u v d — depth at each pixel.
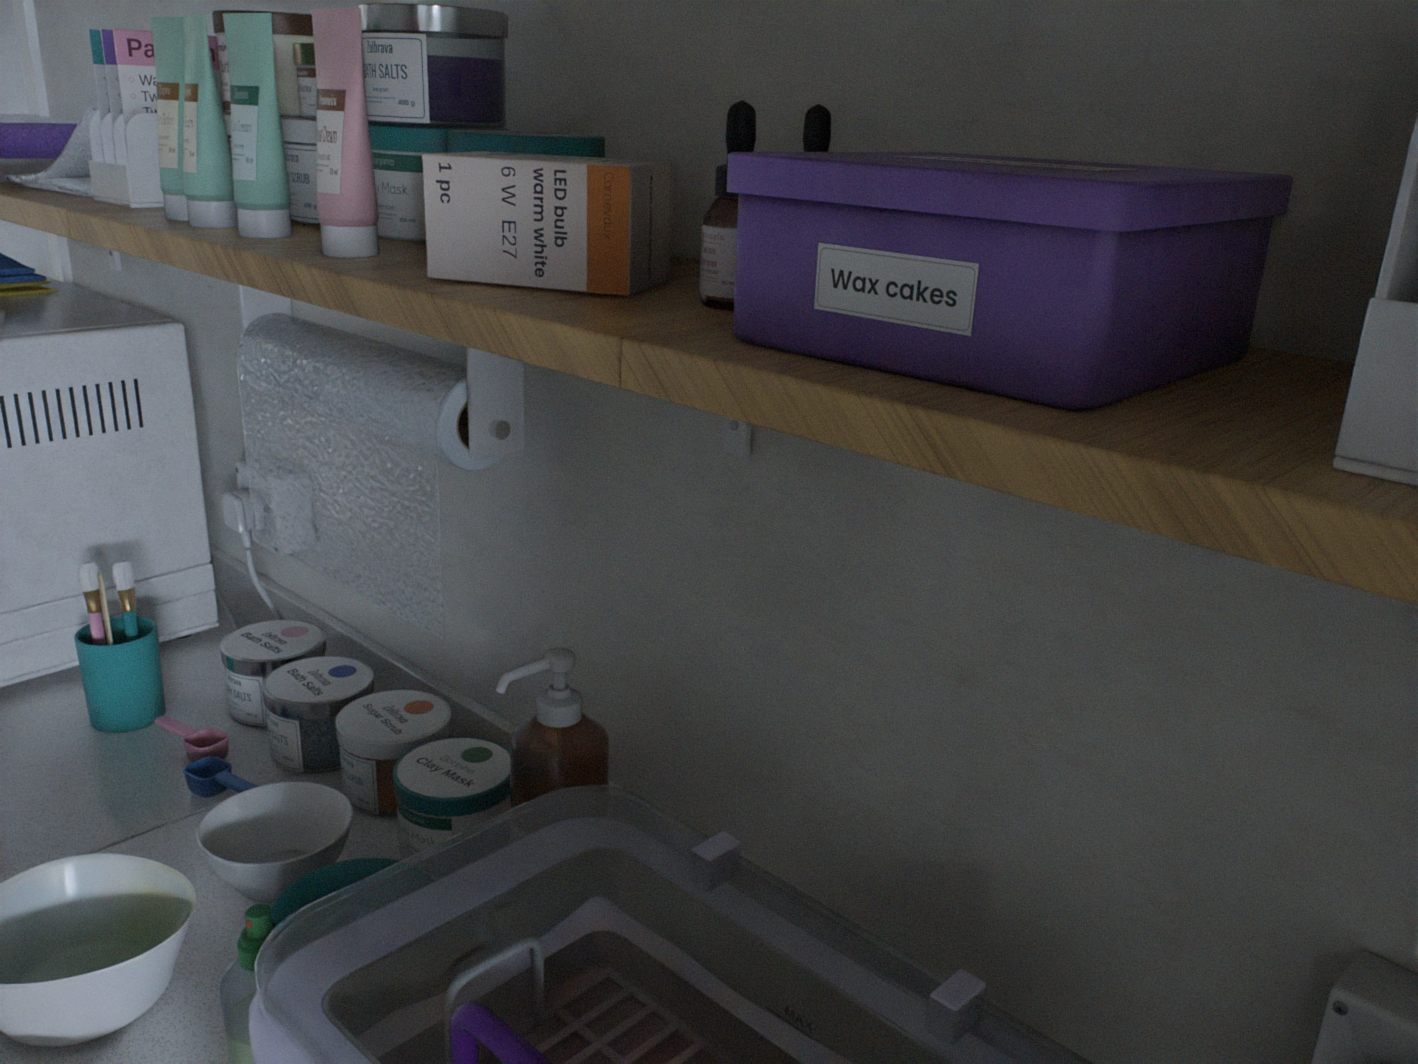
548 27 0.810
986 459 0.385
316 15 0.678
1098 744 0.637
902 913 0.764
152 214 0.881
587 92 0.797
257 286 0.706
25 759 1.058
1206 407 0.415
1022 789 0.678
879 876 0.771
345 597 1.203
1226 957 0.612
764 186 0.460
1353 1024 0.529
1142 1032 0.658
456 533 1.032
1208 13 0.518
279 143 0.754
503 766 0.941
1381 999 0.527
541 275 0.603
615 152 0.791
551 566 0.946
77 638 1.087
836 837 0.791
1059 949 0.685
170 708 1.154
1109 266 0.382
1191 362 0.452
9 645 1.150
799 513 0.749
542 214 0.592
